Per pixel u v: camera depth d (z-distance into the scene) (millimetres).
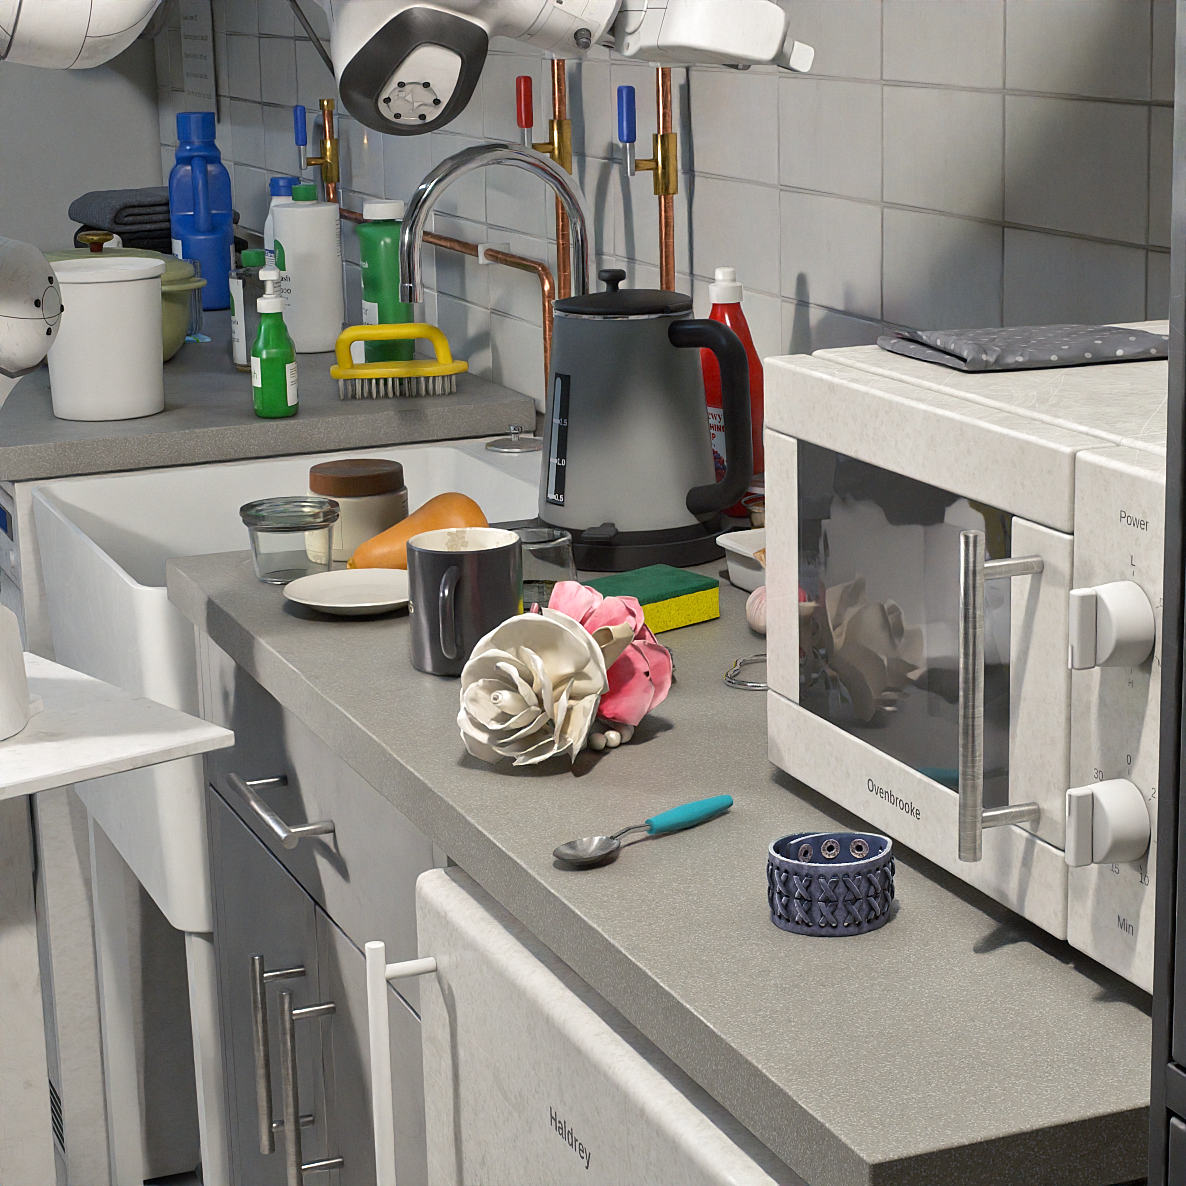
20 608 3014
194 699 2435
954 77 2157
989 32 2099
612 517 2240
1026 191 2074
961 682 1328
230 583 2237
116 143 4773
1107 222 1973
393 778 1754
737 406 2199
